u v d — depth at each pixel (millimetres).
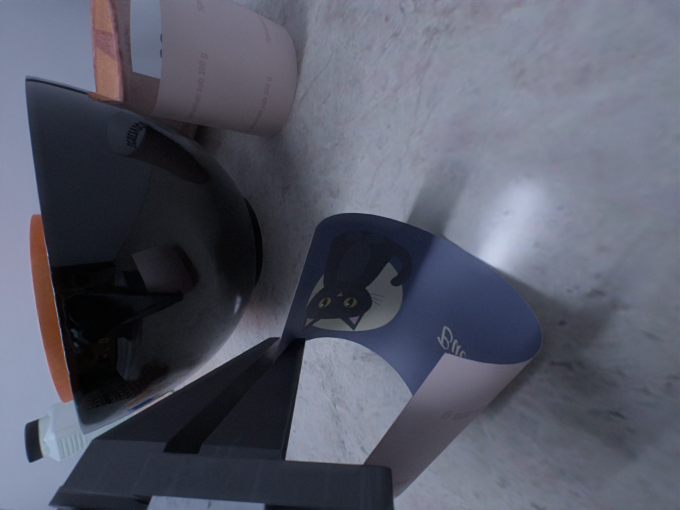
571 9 97
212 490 55
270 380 101
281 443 66
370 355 184
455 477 150
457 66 126
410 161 148
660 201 87
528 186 112
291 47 202
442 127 134
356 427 202
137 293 144
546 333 113
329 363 217
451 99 129
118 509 71
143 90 261
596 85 95
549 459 117
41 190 122
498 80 115
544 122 106
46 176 125
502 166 117
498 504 135
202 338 187
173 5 148
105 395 151
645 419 95
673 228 86
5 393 545
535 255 113
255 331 304
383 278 155
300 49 200
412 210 150
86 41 415
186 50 156
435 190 140
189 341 178
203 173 191
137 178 151
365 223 135
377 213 167
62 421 494
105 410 159
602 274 99
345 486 54
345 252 140
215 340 203
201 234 173
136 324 147
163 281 154
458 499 150
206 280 176
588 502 109
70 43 405
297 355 129
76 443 497
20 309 503
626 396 98
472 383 70
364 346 179
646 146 88
